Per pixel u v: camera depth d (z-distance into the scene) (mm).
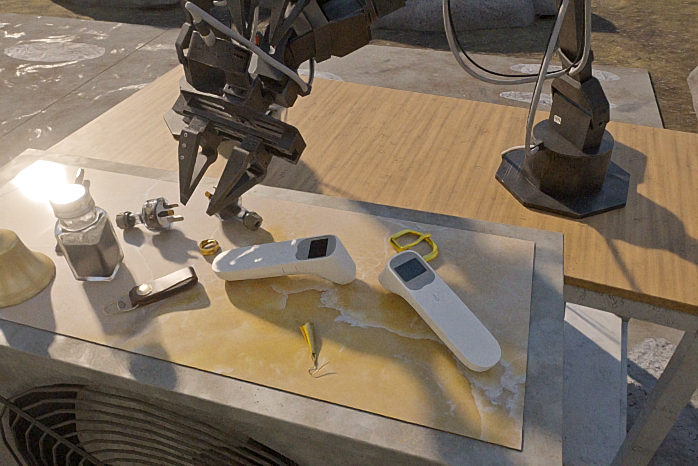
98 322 532
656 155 960
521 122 1063
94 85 2724
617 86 2575
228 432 685
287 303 546
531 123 649
